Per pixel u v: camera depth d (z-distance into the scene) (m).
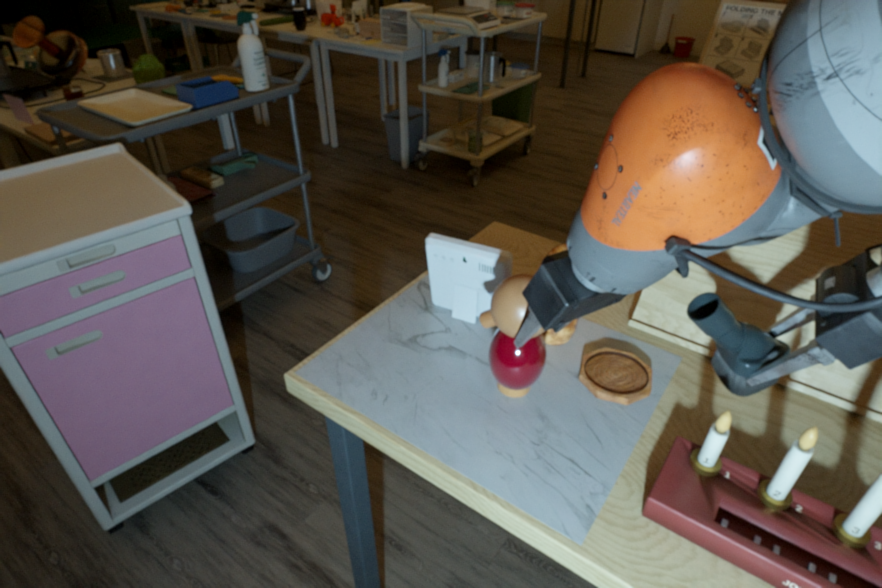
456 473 0.667
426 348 0.854
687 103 0.363
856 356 0.534
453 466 0.675
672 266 0.460
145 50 4.859
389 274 2.581
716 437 0.598
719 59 2.145
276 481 1.652
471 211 3.116
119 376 1.287
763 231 0.429
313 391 0.778
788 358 0.587
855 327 0.519
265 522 1.541
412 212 3.101
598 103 4.850
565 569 1.436
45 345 1.141
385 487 1.638
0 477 1.649
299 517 1.556
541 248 1.106
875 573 0.529
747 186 0.375
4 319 1.066
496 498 0.639
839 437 0.714
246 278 2.243
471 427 0.725
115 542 1.485
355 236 2.874
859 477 0.663
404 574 1.423
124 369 1.289
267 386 1.978
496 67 3.367
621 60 6.238
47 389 1.183
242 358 2.098
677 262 0.428
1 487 1.620
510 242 1.124
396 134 3.591
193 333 1.377
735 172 0.366
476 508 0.661
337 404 0.758
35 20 2.411
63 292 1.121
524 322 0.638
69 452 1.281
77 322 1.168
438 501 1.601
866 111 0.236
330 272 2.538
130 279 1.207
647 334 0.886
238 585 1.395
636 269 0.466
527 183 3.435
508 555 1.467
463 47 3.664
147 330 1.287
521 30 7.000
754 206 0.390
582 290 0.544
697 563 0.575
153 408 1.389
